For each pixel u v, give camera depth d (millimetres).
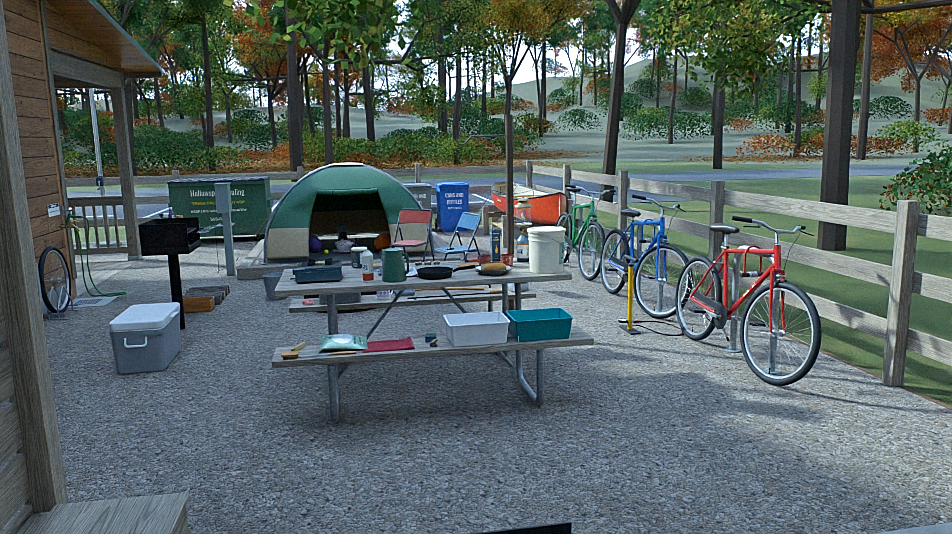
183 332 6103
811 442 3682
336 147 36122
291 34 28358
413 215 8207
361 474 3438
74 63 7919
